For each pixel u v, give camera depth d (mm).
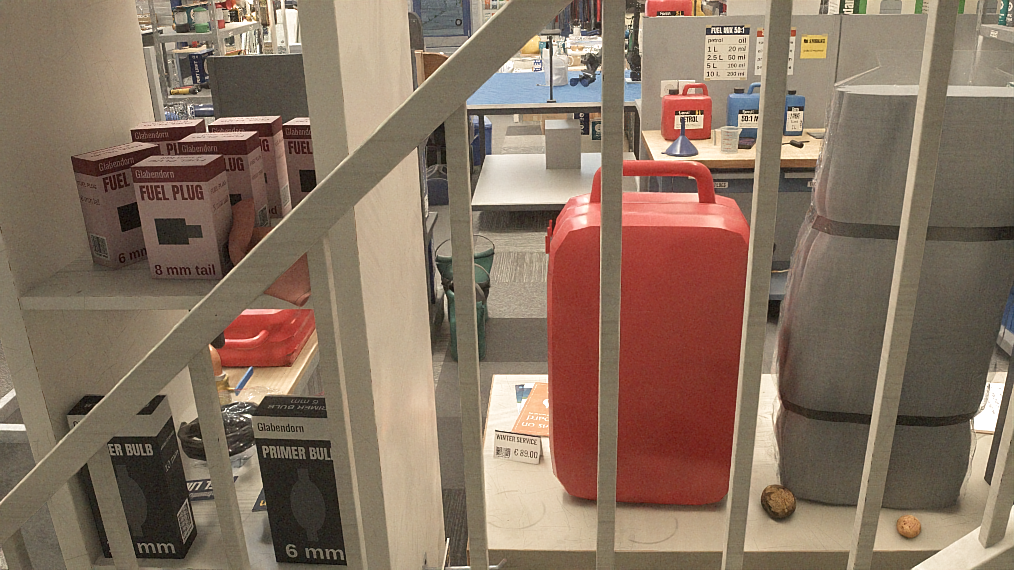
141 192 899
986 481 1477
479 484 840
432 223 4096
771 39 668
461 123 708
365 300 883
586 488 1445
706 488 1415
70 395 996
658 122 4437
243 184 1015
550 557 1366
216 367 1779
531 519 1435
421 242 1241
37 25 931
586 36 9970
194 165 882
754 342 766
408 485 1119
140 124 1114
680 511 1441
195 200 897
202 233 910
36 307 904
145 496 1009
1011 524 834
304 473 980
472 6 16000
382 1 974
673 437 1387
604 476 828
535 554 1365
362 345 893
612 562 866
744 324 769
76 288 918
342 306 878
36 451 972
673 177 3882
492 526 1421
